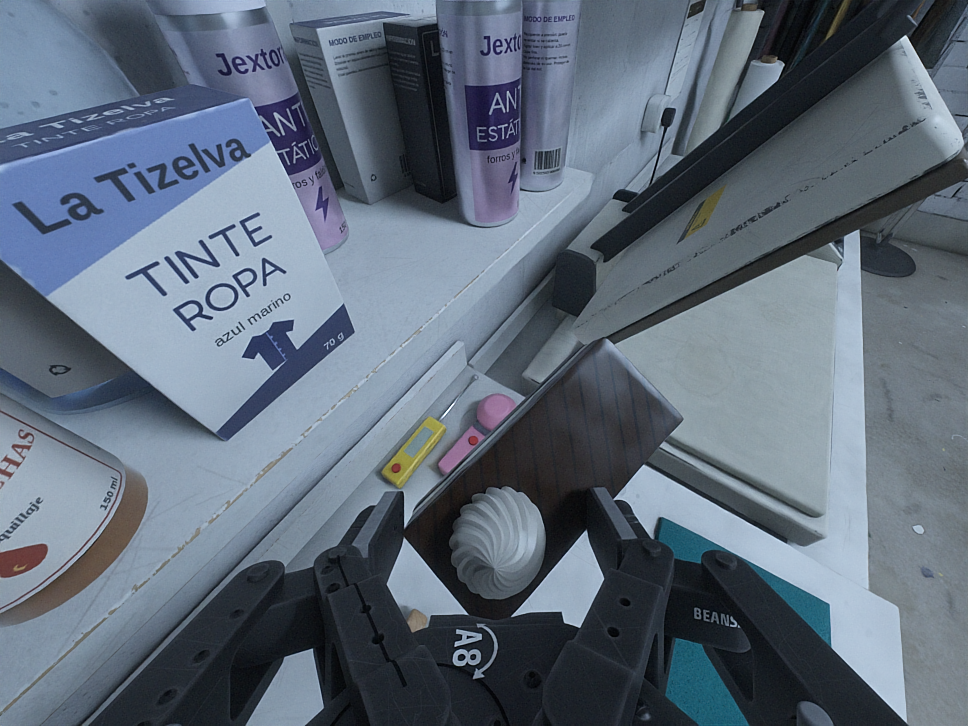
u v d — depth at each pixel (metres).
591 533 0.143
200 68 0.160
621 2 0.636
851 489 0.566
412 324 0.194
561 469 0.155
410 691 0.059
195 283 0.118
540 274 0.820
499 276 0.244
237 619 0.082
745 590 0.090
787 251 0.308
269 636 0.092
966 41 1.845
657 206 0.563
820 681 0.068
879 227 2.460
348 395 0.164
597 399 0.162
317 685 0.366
